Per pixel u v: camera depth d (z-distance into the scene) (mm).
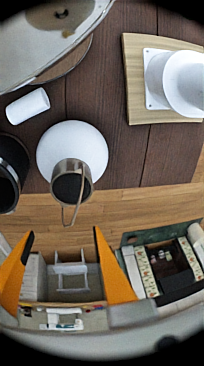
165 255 2085
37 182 390
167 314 1195
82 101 297
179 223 1908
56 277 1958
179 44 221
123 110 318
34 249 1837
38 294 1409
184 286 1465
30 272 1574
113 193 1448
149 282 1595
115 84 284
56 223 1585
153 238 2002
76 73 263
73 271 1779
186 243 2024
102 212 1572
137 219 1712
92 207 1513
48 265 2090
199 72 149
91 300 1704
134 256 1907
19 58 80
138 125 341
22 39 71
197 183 1545
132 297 55
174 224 1897
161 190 1515
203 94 154
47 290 1769
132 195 1496
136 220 1719
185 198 1647
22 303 1251
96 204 1498
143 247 2026
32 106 247
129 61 245
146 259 1869
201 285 1431
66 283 1896
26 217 1492
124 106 313
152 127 346
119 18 198
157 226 1859
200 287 1411
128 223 1729
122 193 1465
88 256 2052
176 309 1226
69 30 74
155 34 221
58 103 292
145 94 284
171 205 1671
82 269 1763
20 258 86
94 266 2135
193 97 180
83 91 286
